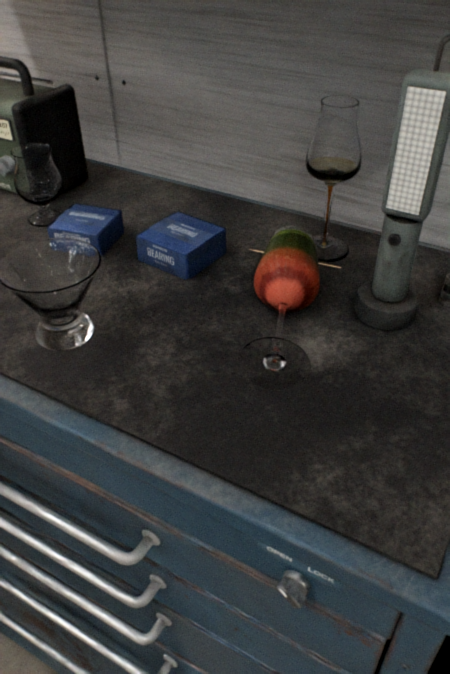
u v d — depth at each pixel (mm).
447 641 1368
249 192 1013
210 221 876
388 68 789
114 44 986
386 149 851
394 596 439
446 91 516
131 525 613
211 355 639
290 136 916
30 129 845
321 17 796
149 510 577
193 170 1048
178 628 710
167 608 693
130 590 715
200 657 727
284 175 960
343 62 814
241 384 603
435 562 449
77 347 651
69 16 1000
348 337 662
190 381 607
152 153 1074
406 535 468
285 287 646
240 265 780
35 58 1090
